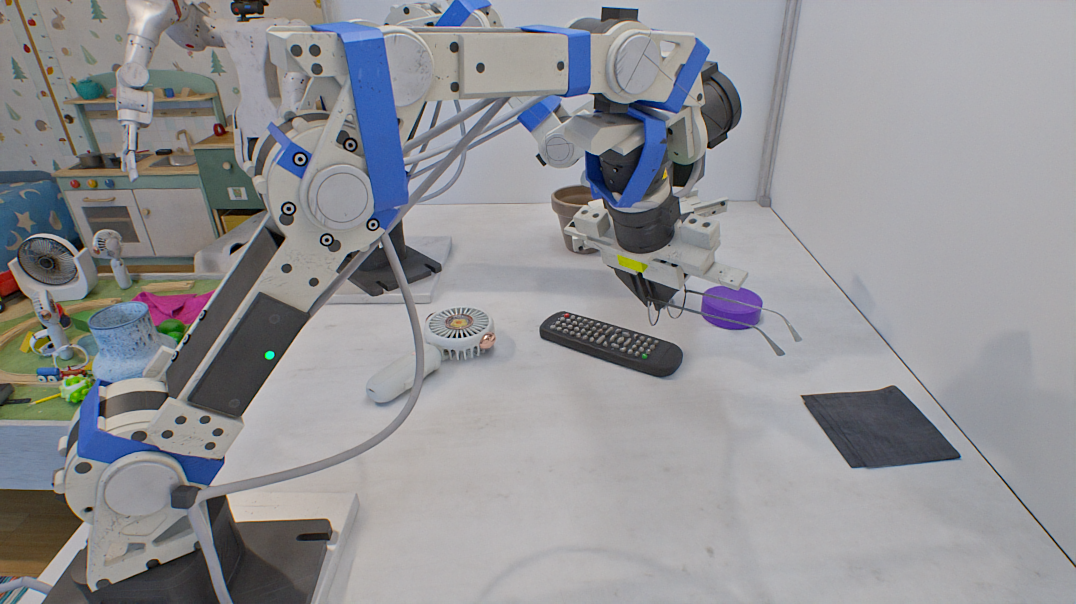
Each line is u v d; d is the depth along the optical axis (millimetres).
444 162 488
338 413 703
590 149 483
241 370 393
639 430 666
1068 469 512
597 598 492
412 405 517
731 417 681
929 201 707
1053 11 523
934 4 691
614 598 492
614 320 868
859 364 762
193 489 398
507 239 1127
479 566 521
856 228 882
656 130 492
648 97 471
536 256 1060
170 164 3130
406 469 623
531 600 492
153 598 421
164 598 421
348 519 549
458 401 717
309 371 777
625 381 743
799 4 1071
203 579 435
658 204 544
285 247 380
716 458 626
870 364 761
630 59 444
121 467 376
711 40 1123
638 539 541
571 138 500
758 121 1193
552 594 496
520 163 1248
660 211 548
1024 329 562
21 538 1670
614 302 913
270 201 364
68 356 1608
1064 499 516
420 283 945
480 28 445
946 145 674
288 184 366
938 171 689
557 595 495
